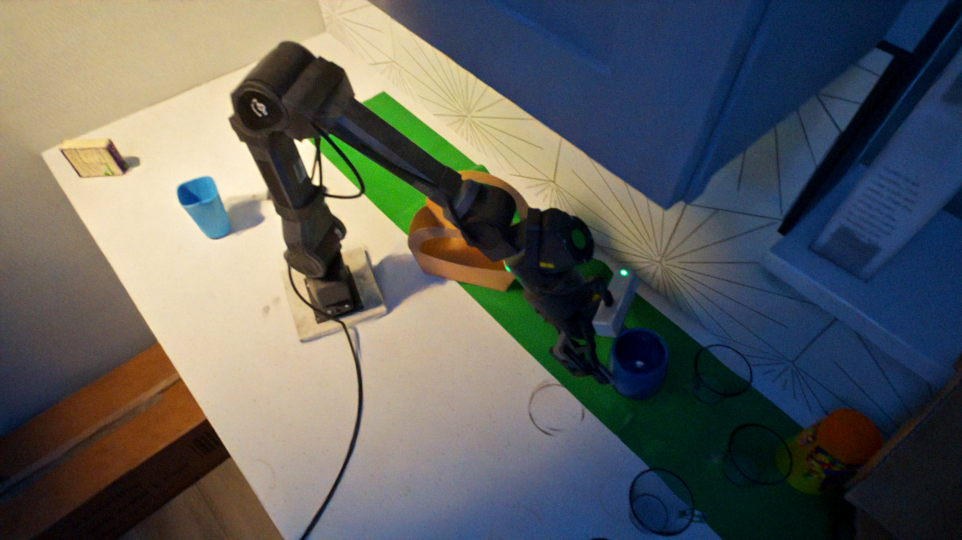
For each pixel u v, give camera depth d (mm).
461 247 1021
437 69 1122
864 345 714
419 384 867
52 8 1016
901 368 692
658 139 365
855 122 576
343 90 612
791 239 715
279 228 1044
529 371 883
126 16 1103
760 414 847
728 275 827
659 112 353
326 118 592
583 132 416
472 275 943
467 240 682
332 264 870
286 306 945
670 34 317
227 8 1223
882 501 563
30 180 1170
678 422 838
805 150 635
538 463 800
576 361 717
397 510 761
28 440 1460
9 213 1183
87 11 1055
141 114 1224
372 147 616
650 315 945
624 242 969
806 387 829
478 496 773
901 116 1734
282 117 595
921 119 535
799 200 672
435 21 481
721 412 846
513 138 1052
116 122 1208
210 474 1676
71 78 1106
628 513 763
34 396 1510
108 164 1090
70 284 1378
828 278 681
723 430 831
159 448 1454
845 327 721
